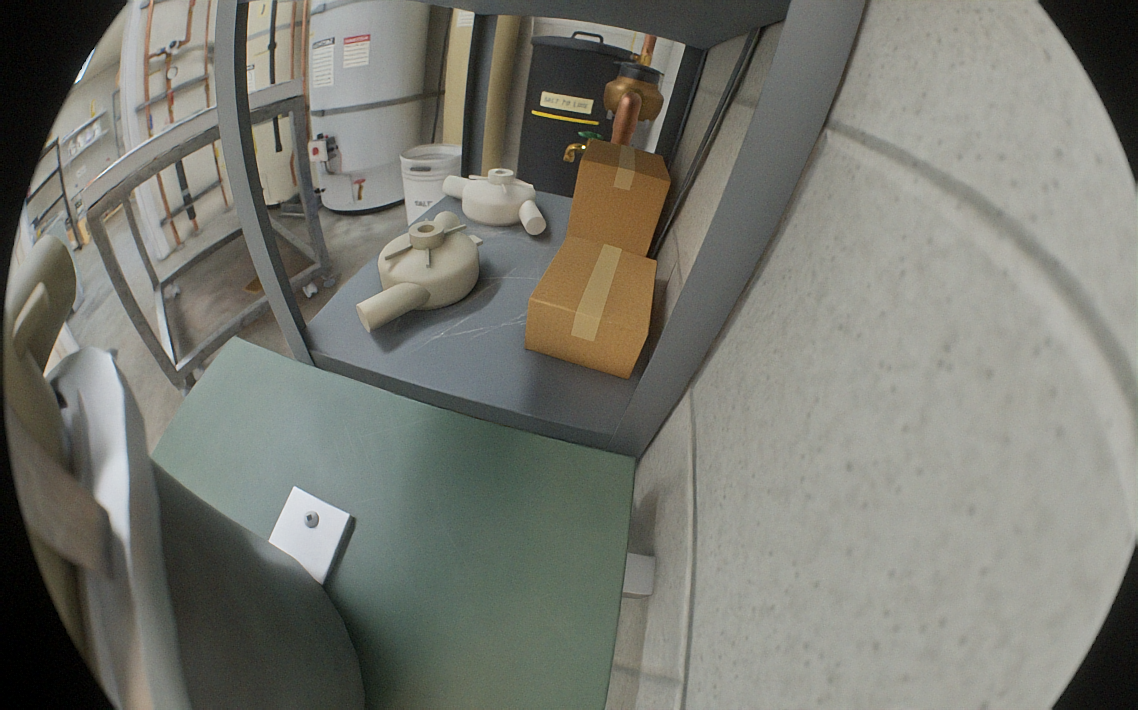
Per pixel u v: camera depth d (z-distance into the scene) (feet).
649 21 1.048
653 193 1.513
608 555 0.658
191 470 0.492
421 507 0.646
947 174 0.180
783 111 0.397
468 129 1.986
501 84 4.300
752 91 0.734
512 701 0.426
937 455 0.183
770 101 0.392
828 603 0.243
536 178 4.750
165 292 2.921
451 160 4.068
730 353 0.679
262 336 2.965
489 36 1.517
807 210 0.460
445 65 4.693
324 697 0.223
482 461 0.748
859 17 0.232
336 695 0.251
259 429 0.639
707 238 0.588
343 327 1.164
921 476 0.195
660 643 0.560
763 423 0.493
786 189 0.489
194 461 0.510
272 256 0.851
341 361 1.068
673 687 0.436
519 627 0.529
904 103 0.218
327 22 2.382
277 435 0.648
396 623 0.477
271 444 0.628
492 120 4.684
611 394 1.202
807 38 0.297
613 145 1.771
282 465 0.607
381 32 2.892
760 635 0.317
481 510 0.673
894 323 0.265
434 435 0.764
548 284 1.169
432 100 5.221
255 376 0.728
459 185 1.887
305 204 2.783
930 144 0.194
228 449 0.574
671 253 1.485
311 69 2.967
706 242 0.594
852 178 0.343
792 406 0.428
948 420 0.180
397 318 1.249
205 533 0.194
